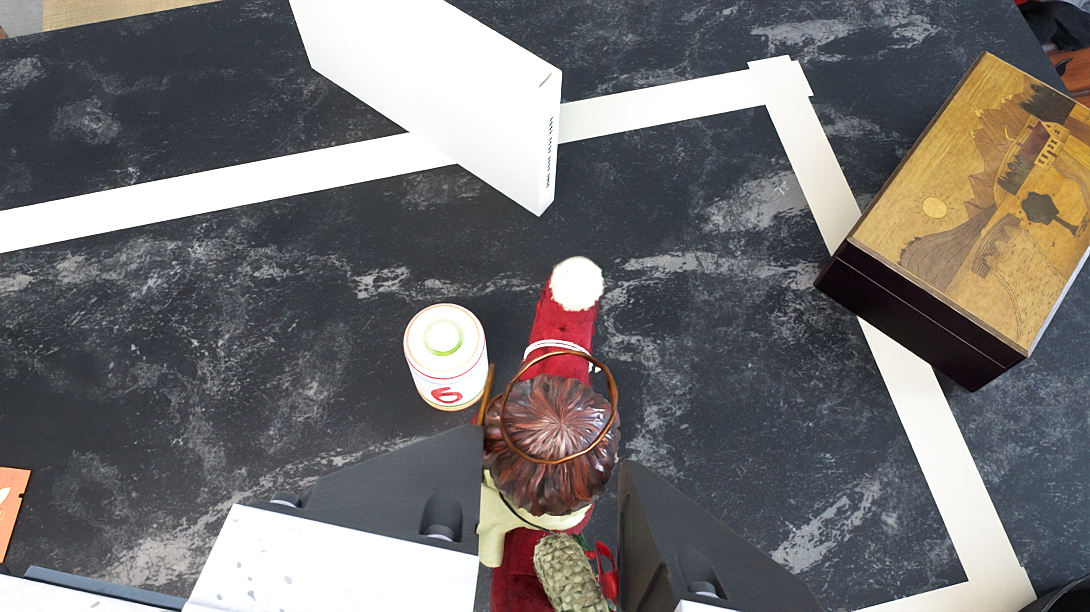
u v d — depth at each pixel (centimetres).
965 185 55.6
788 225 62.5
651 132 65.8
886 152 65.3
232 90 67.0
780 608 15.7
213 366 57.5
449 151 63.6
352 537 14.1
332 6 57.6
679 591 15.4
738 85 67.7
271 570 13.2
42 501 53.6
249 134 65.3
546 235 61.9
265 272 60.4
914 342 57.4
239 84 67.2
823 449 55.6
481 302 59.7
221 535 13.5
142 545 52.6
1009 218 54.6
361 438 55.6
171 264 60.6
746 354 58.3
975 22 70.8
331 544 13.9
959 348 54.6
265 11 70.3
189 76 67.5
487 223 62.3
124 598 13.9
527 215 62.6
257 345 58.1
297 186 63.4
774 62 68.7
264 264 60.7
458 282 60.3
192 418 56.0
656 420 56.3
